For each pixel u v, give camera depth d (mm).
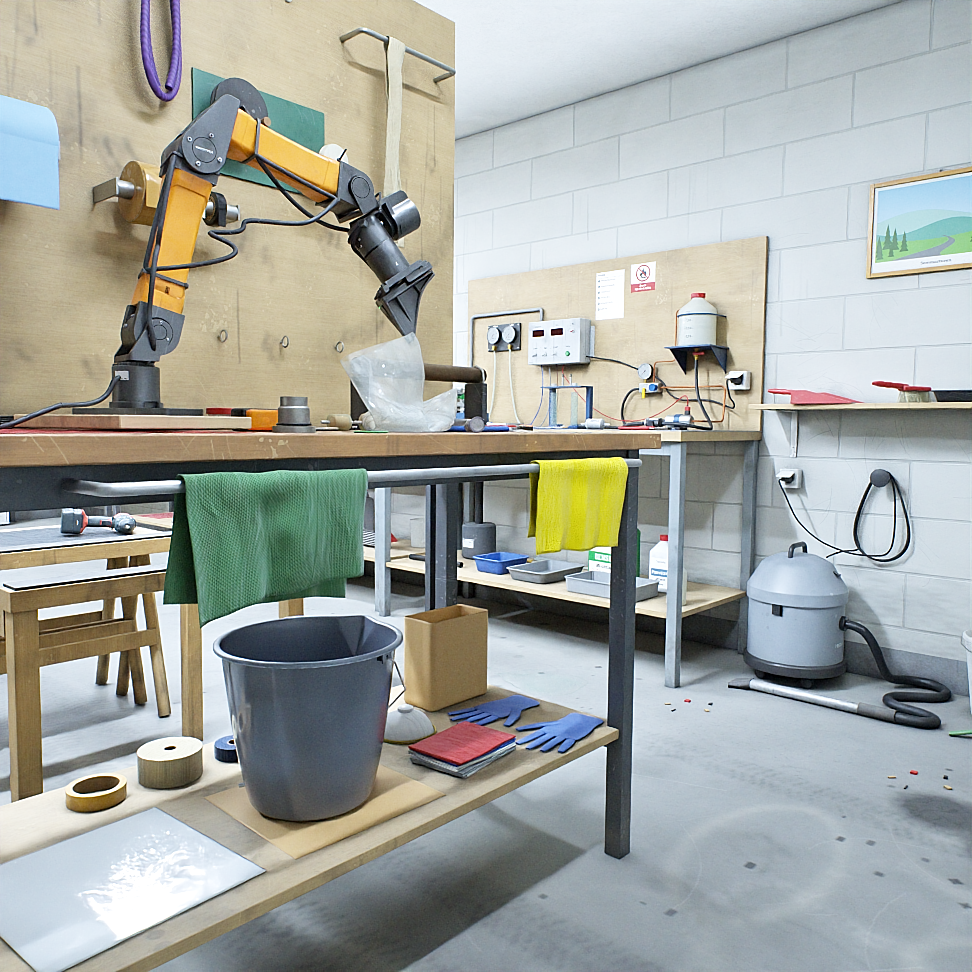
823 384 3108
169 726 2478
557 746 1633
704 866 1719
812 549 3165
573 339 3742
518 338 4053
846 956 1431
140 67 1463
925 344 2869
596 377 3770
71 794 1346
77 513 2492
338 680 1262
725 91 3315
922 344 2875
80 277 1407
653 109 3535
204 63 1551
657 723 2545
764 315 3234
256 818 1323
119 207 1417
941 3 2788
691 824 1900
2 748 2299
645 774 2171
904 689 2902
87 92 1399
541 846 1794
